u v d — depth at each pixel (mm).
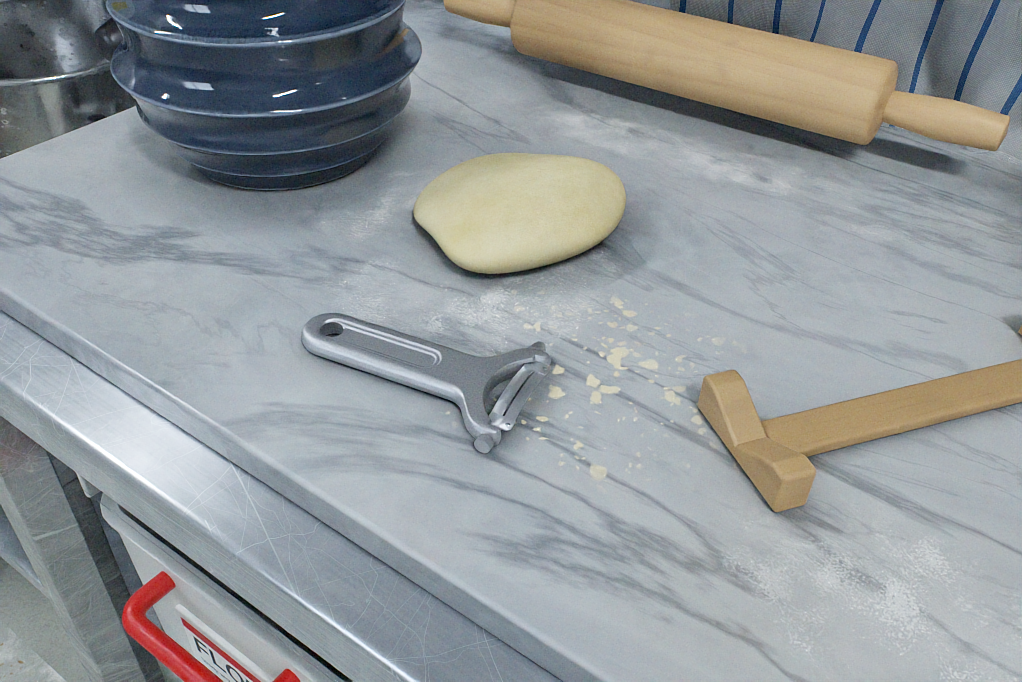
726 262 552
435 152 655
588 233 529
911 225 590
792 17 781
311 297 514
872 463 423
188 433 459
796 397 458
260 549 404
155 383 455
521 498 402
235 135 550
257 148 555
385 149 656
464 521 391
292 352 476
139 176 617
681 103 729
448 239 527
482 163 575
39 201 589
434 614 380
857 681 337
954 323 509
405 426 435
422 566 377
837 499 406
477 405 431
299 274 532
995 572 377
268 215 582
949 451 431
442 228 535
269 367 467
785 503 395
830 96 624
